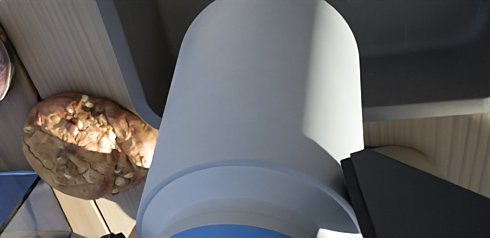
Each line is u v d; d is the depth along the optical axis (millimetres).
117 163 340
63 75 320
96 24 292
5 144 372
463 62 243
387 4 251
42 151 328
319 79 100
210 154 78
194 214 76
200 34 126
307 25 117
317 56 107
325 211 76
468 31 252
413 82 241
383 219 60
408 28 257
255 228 68
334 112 94
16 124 356
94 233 423
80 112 313
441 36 257
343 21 135
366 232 62
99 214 409
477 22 248
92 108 322
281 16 118
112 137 329
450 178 318
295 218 74
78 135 317
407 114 232
